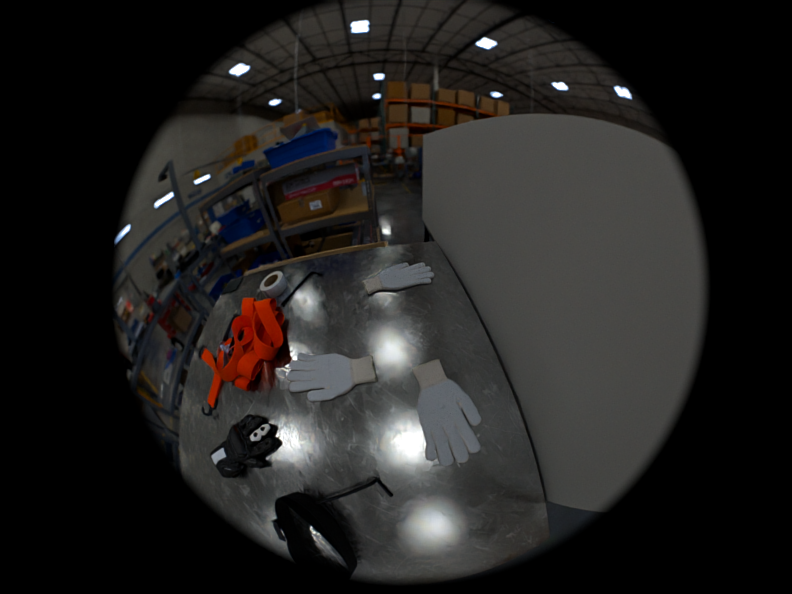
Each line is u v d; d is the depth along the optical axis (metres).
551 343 0.231
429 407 0.288
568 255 0.185
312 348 0.391
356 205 1.372
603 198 0.098
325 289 0.552
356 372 0.343
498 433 0.236
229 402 0.218
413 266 0.614
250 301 0.435
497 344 0.426
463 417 0.267
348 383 0.322
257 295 0.531
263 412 0.238
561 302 0.209
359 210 1.257
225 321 0.421
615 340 0.101
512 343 0.356
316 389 0.313
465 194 0.485
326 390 0.305
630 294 0.082
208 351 0.303
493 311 0.440
